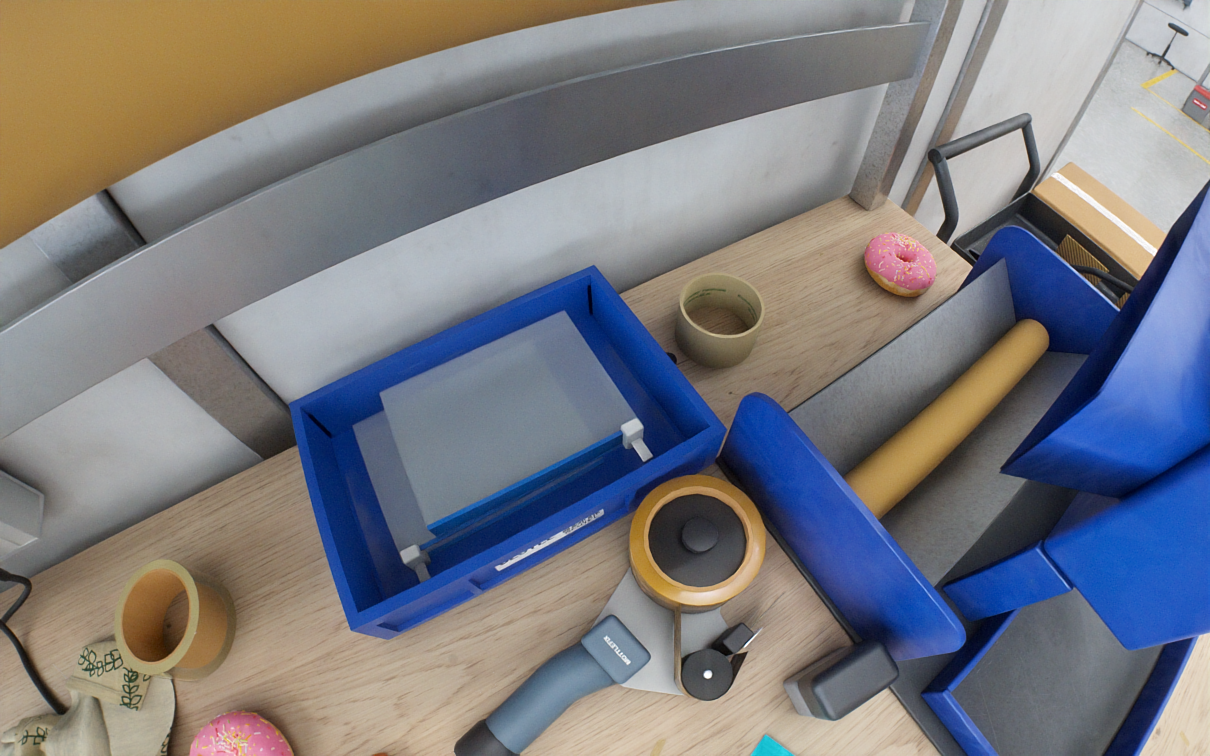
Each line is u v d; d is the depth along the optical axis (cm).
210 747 24.4
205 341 33.2
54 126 7.1
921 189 87.5
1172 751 24.2
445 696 31.7
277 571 36.3
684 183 53.4
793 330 53.0
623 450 43.0
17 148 6.8
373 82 29.3
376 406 43.4
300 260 28.7
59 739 21.6
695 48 41.2
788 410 47.1
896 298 56.1
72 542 36.4
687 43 40.4
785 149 58.4
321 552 37.8
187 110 9.5
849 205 66.4
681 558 34.6
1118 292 70.0
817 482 31.3
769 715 31.2
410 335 47.3
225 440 41.8
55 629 29.4
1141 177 254.5
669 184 52.3
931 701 29.6
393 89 30.5
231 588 34.9
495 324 44.9
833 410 38.7
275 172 29.4
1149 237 108.8
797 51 38.8
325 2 9.2
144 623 29.9
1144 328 15.3
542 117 31.6
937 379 44.1
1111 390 13.6
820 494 31.5
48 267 22.6
